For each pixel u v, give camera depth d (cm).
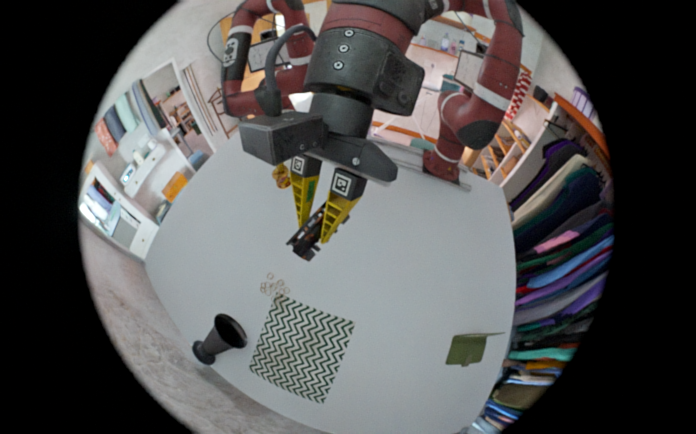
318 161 17.0
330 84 9.5
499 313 36.4
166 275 42.4
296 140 8.6
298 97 316.8
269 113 8.5
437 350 34.0
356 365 33.7
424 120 191.7
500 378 27.2
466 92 37.7
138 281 27.8
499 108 22.6
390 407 23.8
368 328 40.1
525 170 74.5
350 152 12.5
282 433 11.8
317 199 64.3
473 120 30.0
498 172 121.1
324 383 29.8
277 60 49.4
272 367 31.5
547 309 21.2
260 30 106.2
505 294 39.9
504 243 51.8
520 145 79.5
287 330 39.0
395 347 36.3
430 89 122.7
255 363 31.3
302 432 14.8
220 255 50.9
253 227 57.7
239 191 67.5
